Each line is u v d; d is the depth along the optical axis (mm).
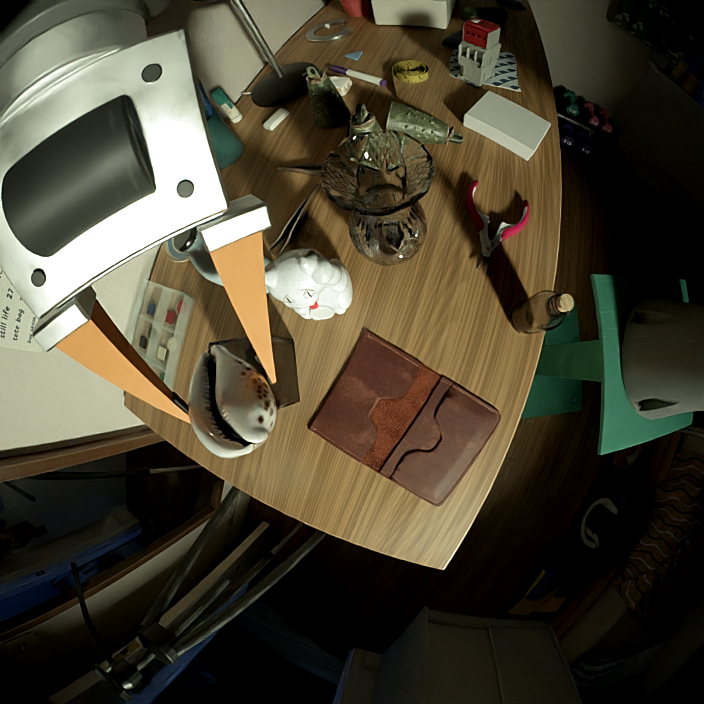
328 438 320
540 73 269
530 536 863
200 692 906
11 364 189
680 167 482
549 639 589
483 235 284
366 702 578
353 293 325
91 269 62
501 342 284
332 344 327
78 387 323
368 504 306
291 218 337
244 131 388
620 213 825
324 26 376
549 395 891
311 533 1082
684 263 699
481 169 296
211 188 73
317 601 1053
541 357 784
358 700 590
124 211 59
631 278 328
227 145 346
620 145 695
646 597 327
